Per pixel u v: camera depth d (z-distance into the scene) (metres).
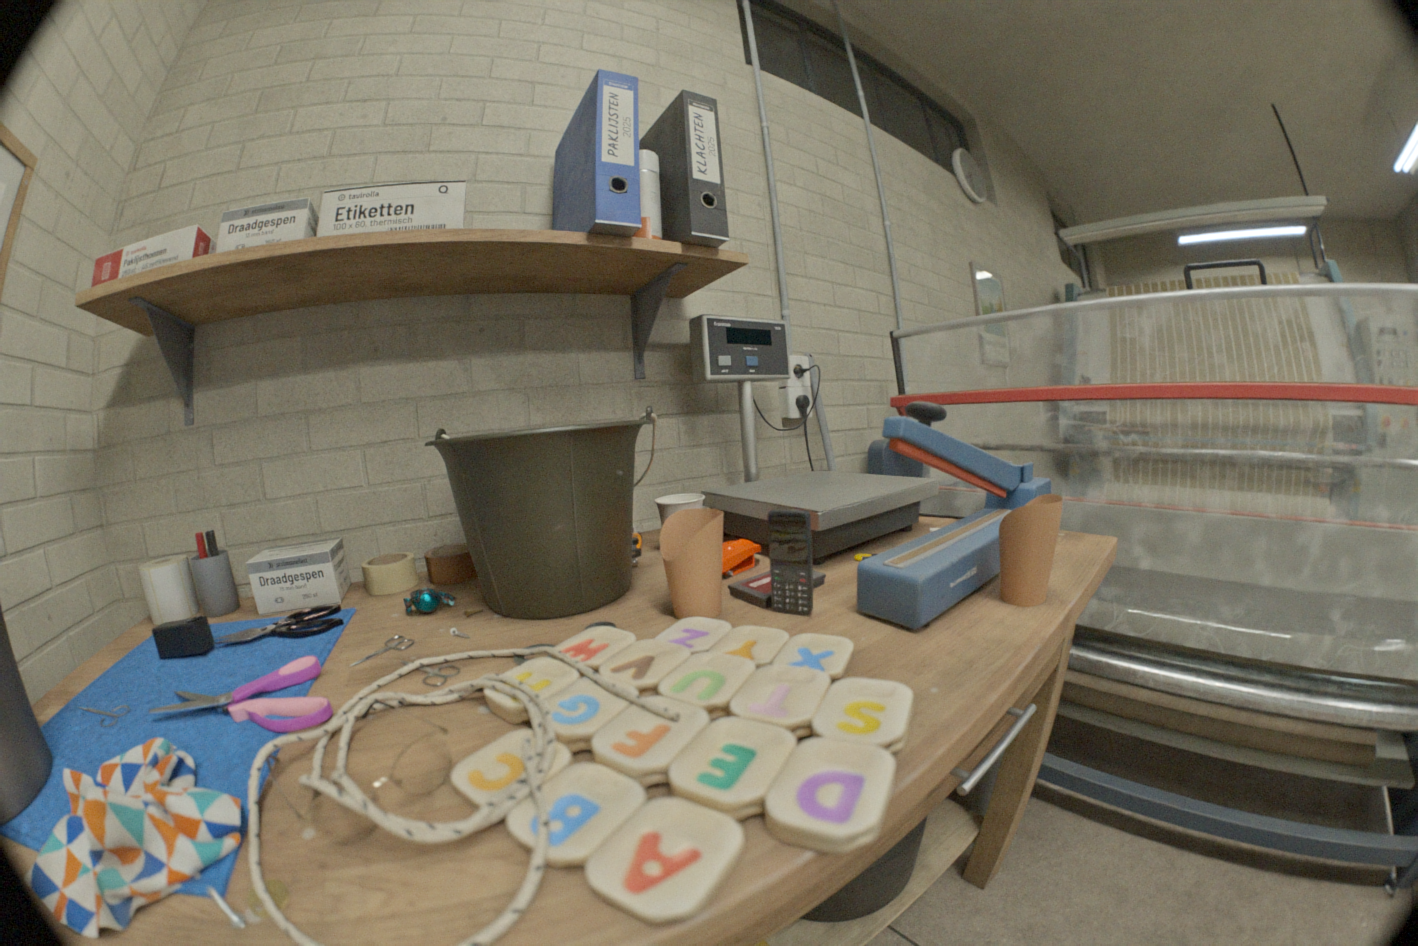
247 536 0.532
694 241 0.722
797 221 1.201
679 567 0.500
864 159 1.372
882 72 1.664
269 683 0.277
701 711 0.308
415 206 0.520
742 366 0.952
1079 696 1.016
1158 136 1.734
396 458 0.704
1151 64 1.127
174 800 0.085
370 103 0.566
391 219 0.504
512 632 0.491
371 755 0.242
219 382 0.485
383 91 0.575
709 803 0.219
